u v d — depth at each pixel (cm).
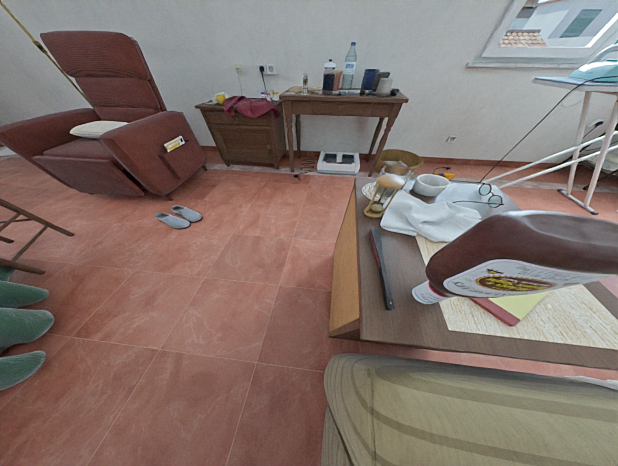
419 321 29.9
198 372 70.1
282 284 96.5
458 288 22.1
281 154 189.1
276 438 58.3
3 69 169.9
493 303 31.2
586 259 12.9
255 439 58.1
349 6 116.8
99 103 135.2
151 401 64.2
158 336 78.8
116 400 64.4
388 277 35.6
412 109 161.5
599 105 145.2
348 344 77.1
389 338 28.1
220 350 75.2
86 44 110.3
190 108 181.5
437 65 135.7
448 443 20.6
